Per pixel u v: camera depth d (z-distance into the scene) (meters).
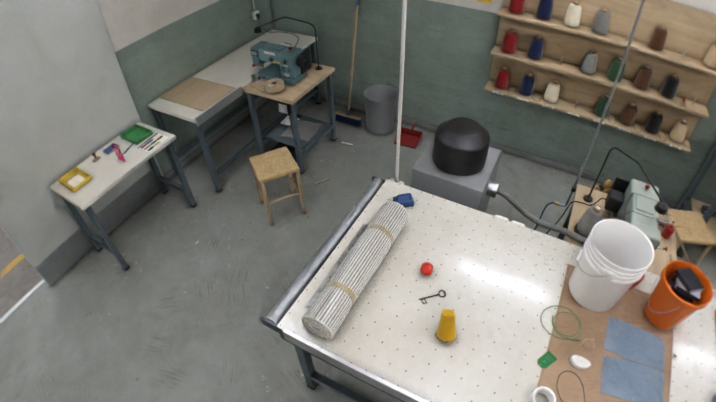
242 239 3.300
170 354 2.580
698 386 1.531
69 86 2.616
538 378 1.644
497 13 3.036
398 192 2.492
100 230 2.753
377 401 2.360
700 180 3.058
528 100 3.367
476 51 3.530
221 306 2.852
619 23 2.753
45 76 2.428
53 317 2.753
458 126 2.439
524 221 3.369
